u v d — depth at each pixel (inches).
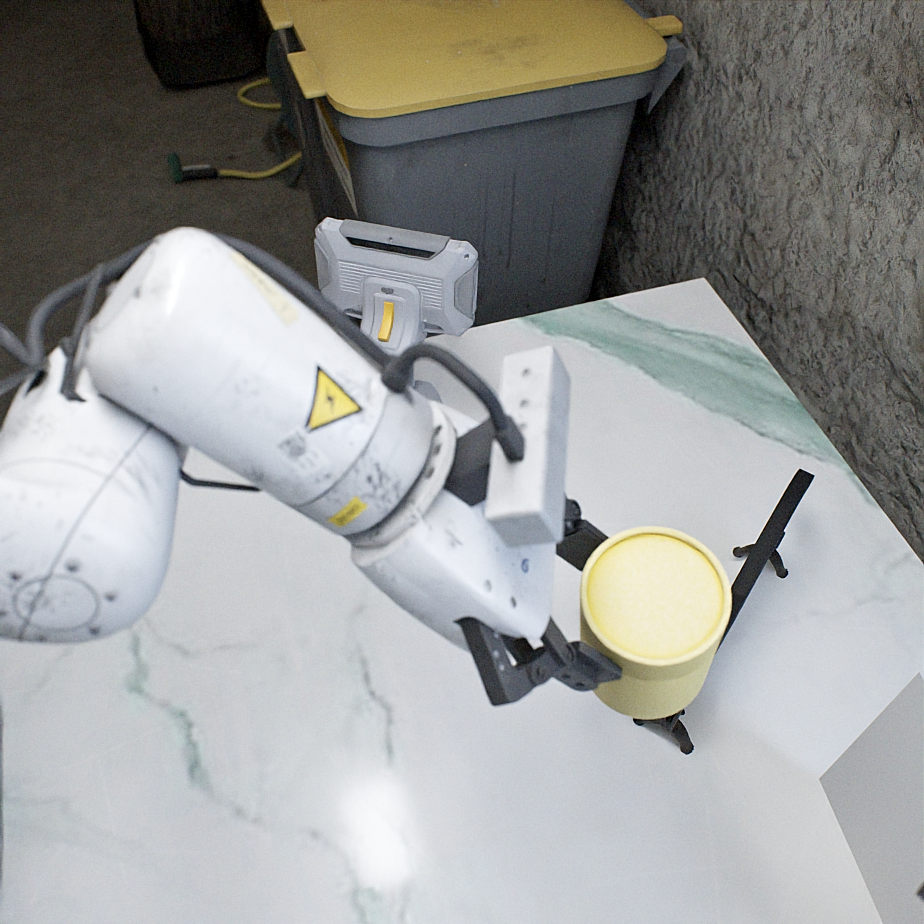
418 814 29.14
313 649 33.05
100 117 111.62
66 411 13.18
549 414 14.33
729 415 40.56
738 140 49.80
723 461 38.80
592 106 48.17
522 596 16.19
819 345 47.40
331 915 27.15
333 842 28.57
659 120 57.99
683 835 28.65
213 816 29.10
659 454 39.07
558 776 29.94
